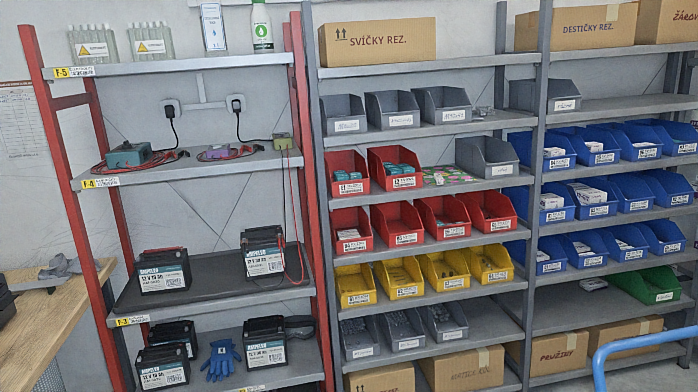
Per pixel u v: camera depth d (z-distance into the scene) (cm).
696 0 180.5
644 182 207.0
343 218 206.2
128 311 158.7
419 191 175.6
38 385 169.5
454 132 171.6
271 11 181.1
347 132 166.8
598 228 218.9
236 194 199.0
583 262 204.7
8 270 188.8
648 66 221.8
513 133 211.7
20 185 180.7
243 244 167.0
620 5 173.0
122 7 170.5
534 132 180.8
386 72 160.1
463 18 197.2
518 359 225.3
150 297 168.2
